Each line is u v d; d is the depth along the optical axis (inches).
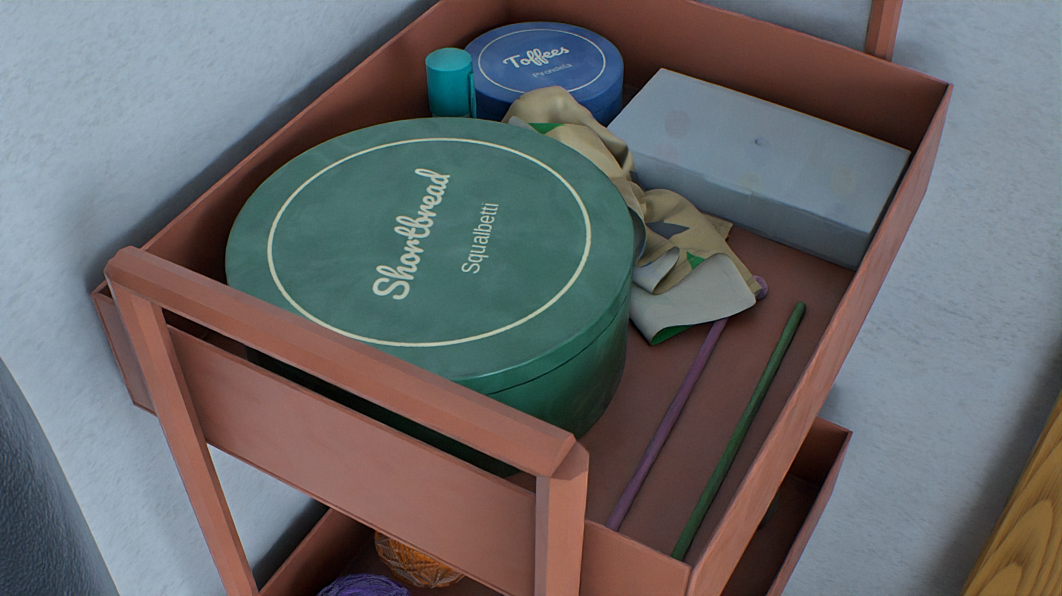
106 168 20.17
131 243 21.64
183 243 21.59
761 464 16.58
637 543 15.74
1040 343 27.72
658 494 19.90
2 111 17.50
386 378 15.29
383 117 25.73
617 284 19.15
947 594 36.87
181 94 21.02
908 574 37.43
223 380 19.38
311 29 23.51
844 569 39.35
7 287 19.29
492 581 18.90
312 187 21.50
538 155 21.62
